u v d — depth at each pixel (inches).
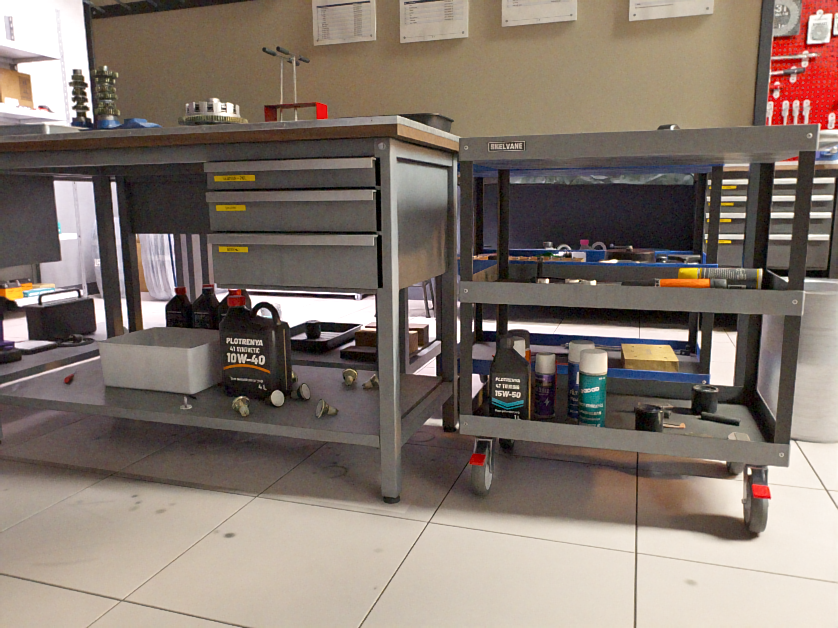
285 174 60.09
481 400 71.28
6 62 177.17
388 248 58.17
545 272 75.29
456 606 46.48
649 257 85.36
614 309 172.05
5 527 58.46
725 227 135.20
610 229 171.65
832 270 130.50
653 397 73.17
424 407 70.47
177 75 88.10
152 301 193.57
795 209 51.08
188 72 87.50
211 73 86.47
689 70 69.06
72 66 198.07
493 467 65.62
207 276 115.87
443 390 76.78
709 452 55.96
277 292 210.59
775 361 78.03
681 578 49.64
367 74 79.94
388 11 77.87
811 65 150.74
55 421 86.99
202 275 116.16
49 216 91.28
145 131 62.61
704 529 57.01
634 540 55.31
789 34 150.16
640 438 57.58
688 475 68.20
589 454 74.07
